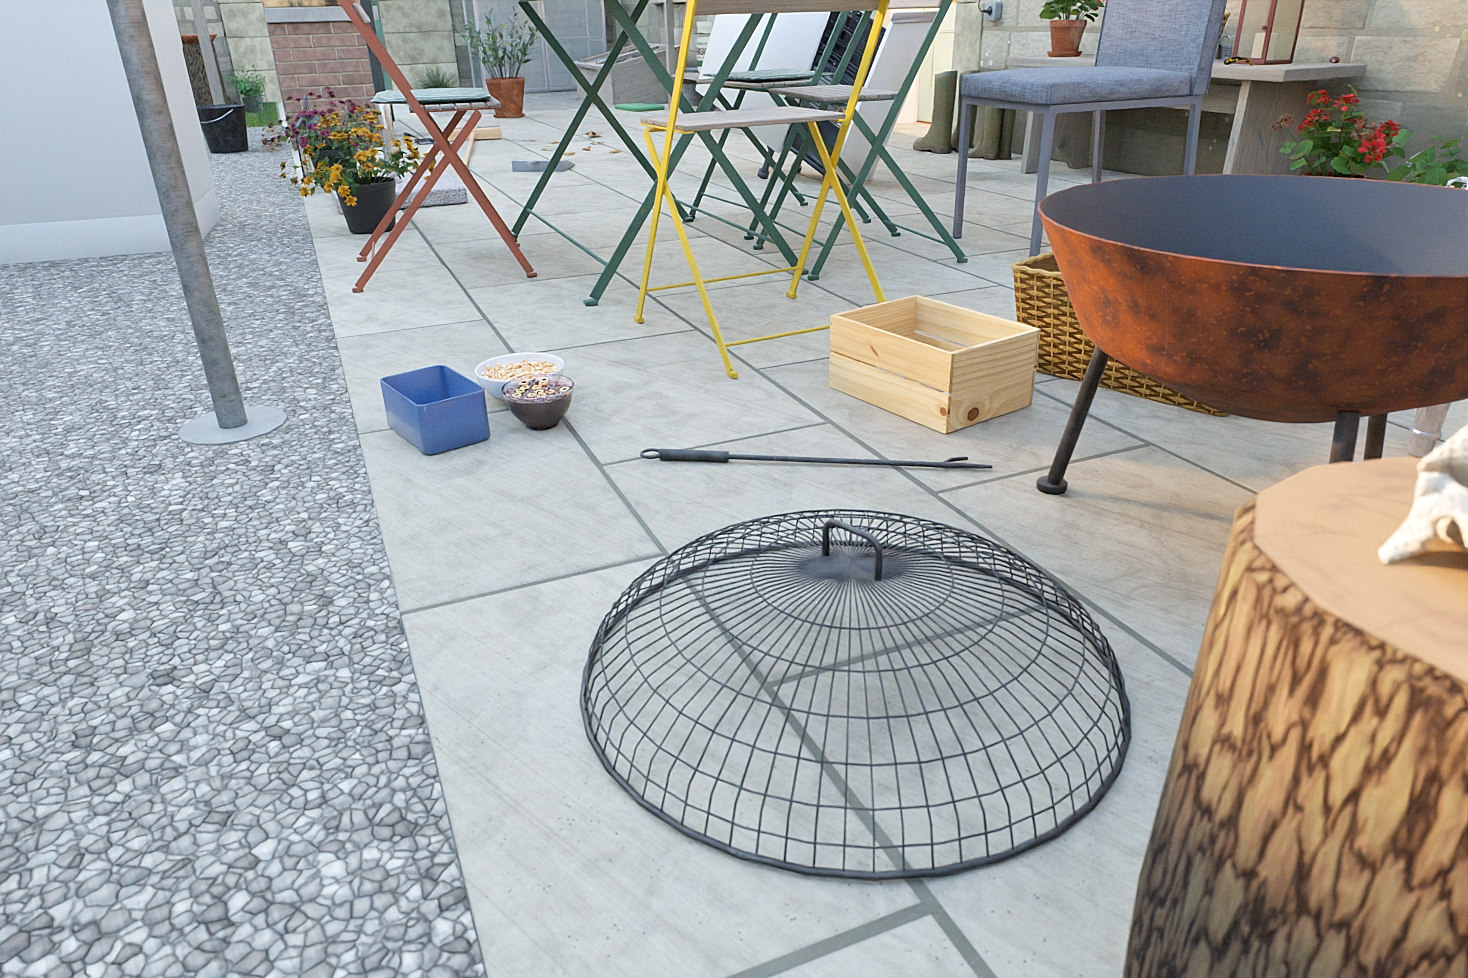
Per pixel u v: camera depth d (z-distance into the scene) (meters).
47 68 2.869
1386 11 3.078
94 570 1.309
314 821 0.888
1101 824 0.864
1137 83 2.618
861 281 2.604
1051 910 0.784
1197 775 0.537
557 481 1.526
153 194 3.076
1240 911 0.504
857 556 1.028
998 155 4.570
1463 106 2.929
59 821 0.896
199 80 8.213
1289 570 0.470
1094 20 4.162
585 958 0.755
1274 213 1.392
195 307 1.651
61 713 1.037
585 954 0.758
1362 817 0.434
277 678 1.083
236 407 1.739
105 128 2.970
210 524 1.421
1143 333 1.076
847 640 1.125
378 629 1.166
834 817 0.881
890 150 4.972
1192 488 1.455
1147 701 1.014
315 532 1.391
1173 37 2.725
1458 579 0.459
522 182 4.296
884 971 0.739
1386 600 0.444
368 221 3.316
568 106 7.832
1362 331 0.933
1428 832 0.412
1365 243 1.335
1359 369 0.966
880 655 1.101
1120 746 0.943
